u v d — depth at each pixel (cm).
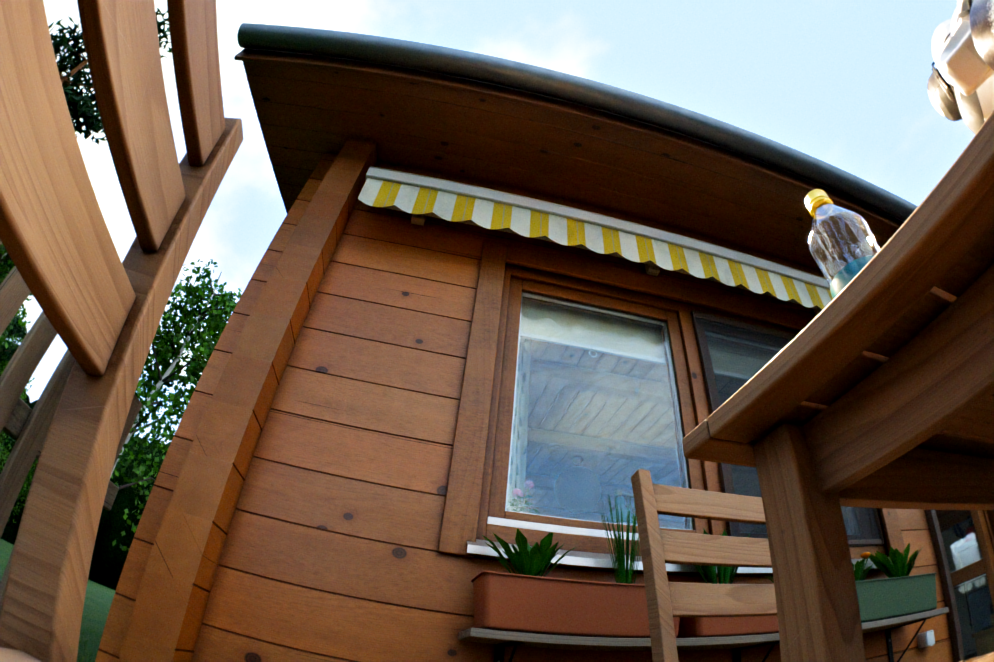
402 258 201.7
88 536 19.8
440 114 207.2
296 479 138.0
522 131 210.4
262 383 139.9
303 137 229.1
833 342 31.4
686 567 136.6
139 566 110.7
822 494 36.0
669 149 204.8
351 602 119.8
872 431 32.0
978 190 19.7
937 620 135.7
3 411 64.2
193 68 29.4
